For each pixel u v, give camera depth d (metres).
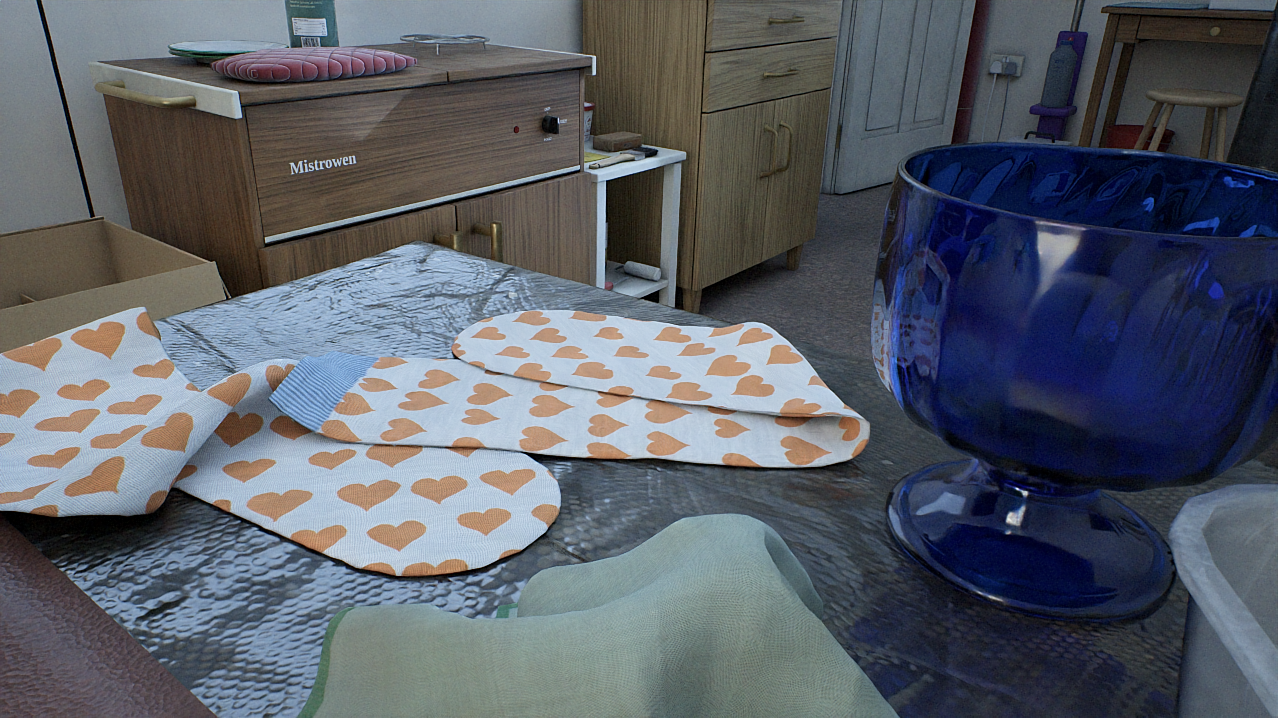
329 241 1.432
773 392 0.398
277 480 0.335
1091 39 4.167
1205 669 0.263
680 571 0.203
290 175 1.371
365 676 0.237
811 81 2.603
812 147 2.717
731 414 0.392
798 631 0.199
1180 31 3.558
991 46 4.426
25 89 1.460
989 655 0.265
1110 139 3.999
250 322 0.473
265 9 1.726
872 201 3.766
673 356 0.443
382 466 0.346
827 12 2.568
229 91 1.251
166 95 1.352
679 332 0.468
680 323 0.483
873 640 0.269
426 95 1.529
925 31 3.879
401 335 0.467
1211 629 0.279
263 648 0.260
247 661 0.255
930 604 0.285
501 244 1.647
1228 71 3.903
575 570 0.235
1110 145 4.004
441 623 0.217
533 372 0.420
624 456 0.358
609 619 0.195
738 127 2.361
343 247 1.455
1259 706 0.251
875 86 3.755
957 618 0.279
